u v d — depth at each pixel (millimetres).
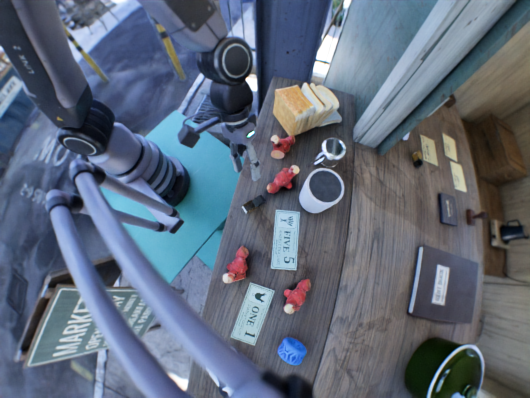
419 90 286
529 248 704
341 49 940
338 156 430
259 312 404
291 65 697
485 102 941
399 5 275
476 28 136
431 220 465
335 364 368
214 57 157
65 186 1454
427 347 344
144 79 1825
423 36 201
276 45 615
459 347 274
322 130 533
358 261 435
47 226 1339
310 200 389
